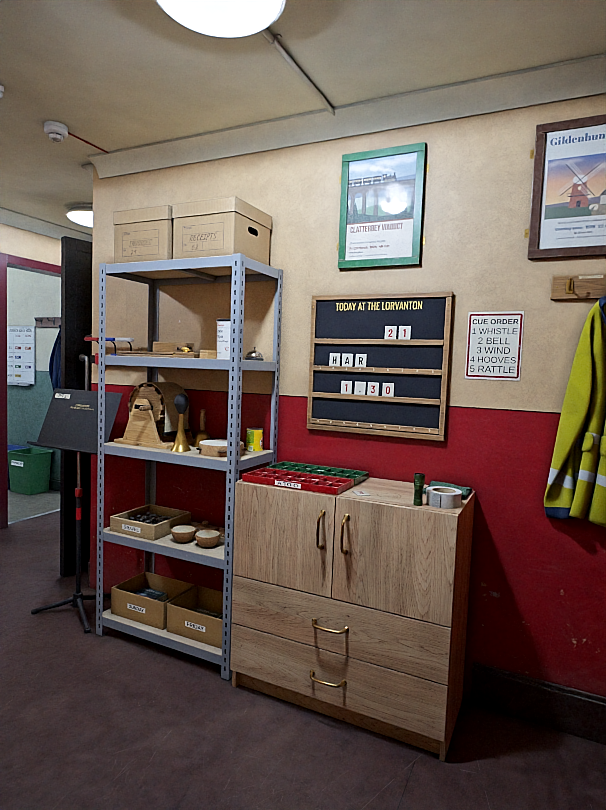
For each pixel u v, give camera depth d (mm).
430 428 2099
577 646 1928
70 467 3129
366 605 1855
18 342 5355
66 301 3035
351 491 1975
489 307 2004
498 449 2015
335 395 2272
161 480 2758
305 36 1694
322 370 2307
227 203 2109
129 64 1890
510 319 1971
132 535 2415
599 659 1898
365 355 2213
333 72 1894
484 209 1995
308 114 2196
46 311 5169
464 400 2061
